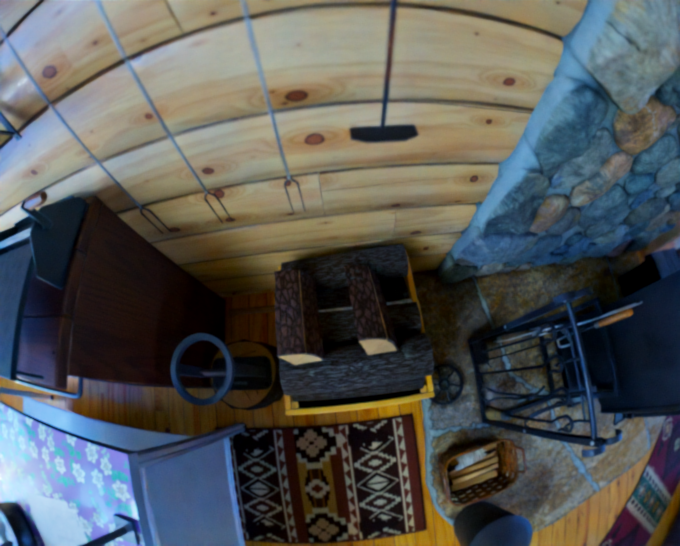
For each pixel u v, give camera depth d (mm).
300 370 656
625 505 642
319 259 858
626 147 399
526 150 504
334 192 648
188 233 728
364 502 863
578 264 1220
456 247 937
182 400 1036
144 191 522
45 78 201
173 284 803
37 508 223
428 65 359
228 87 355
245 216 685
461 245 905
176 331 781
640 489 656
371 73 372
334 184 630
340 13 285
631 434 802
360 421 1009
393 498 866
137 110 339
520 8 250
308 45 318
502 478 790
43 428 338
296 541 780
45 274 325
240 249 832
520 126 484
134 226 632
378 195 673
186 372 665
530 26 289
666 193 579
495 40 311
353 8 281
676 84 199
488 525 582
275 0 251
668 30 113
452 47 328
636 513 584
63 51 183
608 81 257
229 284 1112
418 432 988
